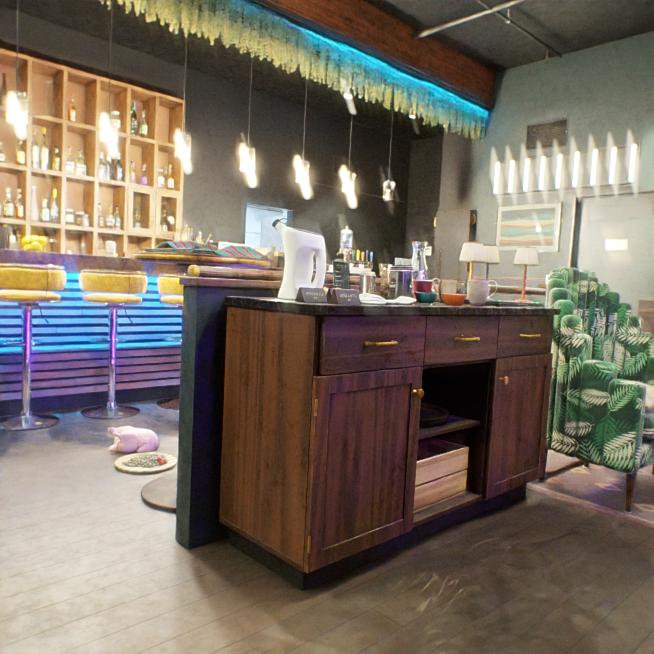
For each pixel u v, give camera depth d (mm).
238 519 1978
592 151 6096
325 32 5059
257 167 8161
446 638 1592
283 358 1786
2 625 1550
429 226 10116
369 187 9756
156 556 1973
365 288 2267
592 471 3169
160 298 4178
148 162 6821
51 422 3572
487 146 7024
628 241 5949
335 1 5122
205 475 2053
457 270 7306
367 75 5613
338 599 1762
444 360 2106
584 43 6029
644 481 3039
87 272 3966
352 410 1801
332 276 2431
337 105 8543
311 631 1593
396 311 1872
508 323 2396
